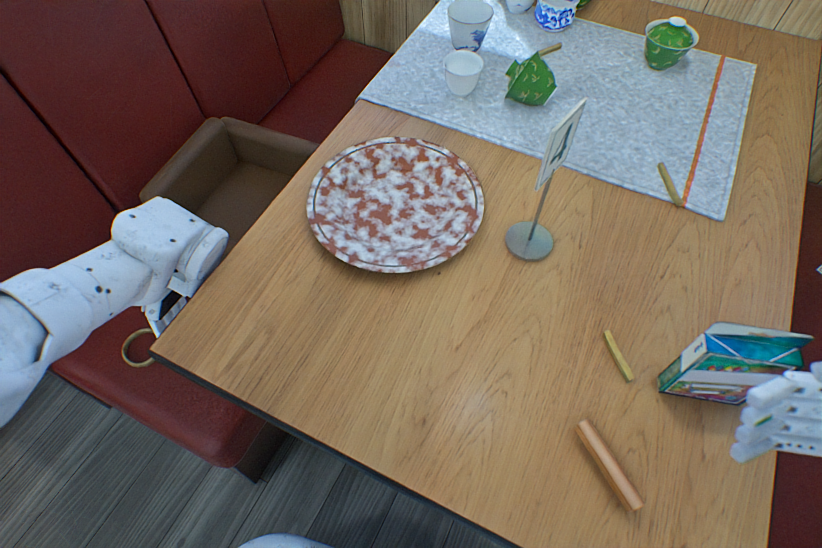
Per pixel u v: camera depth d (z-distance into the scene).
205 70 1.085
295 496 1.251
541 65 0.836
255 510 1.233
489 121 0.872
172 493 1.253
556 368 0.634
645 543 0.529
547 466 0.571
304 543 0.862
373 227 0.747
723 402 0.608
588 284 0.701
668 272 0.712
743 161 0.829
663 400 0.612
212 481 1.268
